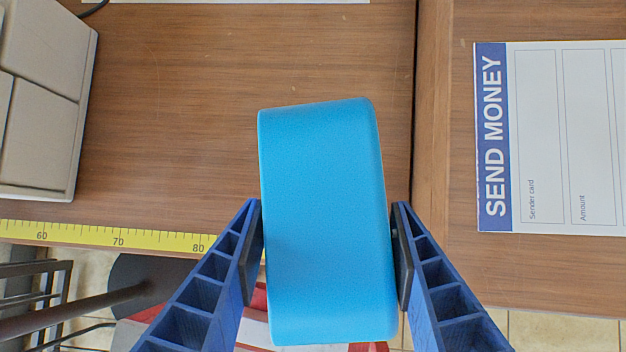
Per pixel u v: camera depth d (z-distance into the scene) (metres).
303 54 0.457
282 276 0.112
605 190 0.258
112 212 0.456
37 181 0.402
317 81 0.451
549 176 0.263
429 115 0.348
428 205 0.329
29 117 0.387
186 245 0.440
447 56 0.289
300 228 0.114
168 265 1.219
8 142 0.367
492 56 0.279
